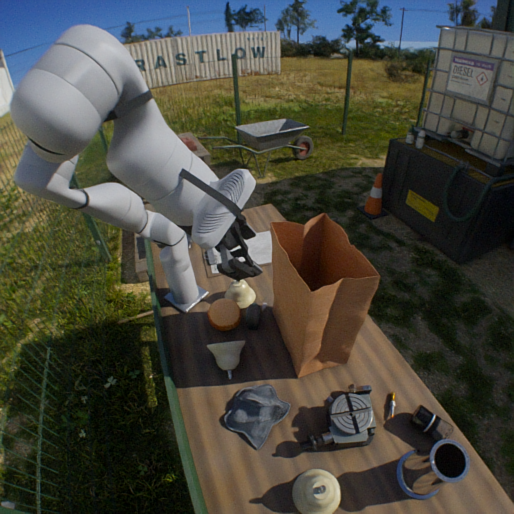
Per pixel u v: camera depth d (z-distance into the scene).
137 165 0.230
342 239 0.683
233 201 0.274
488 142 1.914
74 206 0.478
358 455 0.588
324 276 0.838
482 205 1.946
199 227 0.273
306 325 0.593
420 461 0.494
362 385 0.725
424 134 2.378
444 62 2.003
